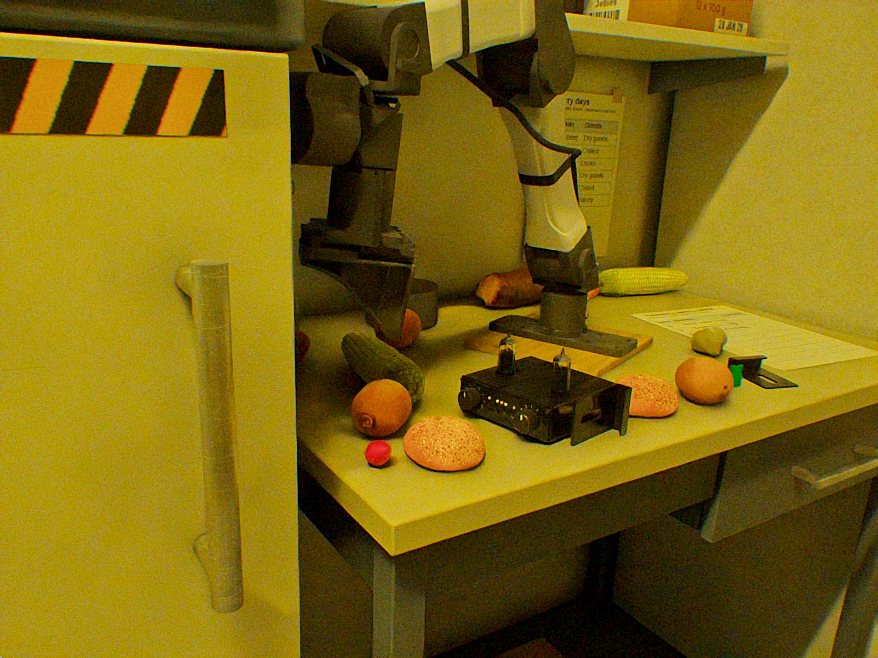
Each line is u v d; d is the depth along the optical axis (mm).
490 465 678
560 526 713
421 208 1217
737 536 1419
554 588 1669
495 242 1317
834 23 1144
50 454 474
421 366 938
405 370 785
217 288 441
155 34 446
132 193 458
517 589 1602
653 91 1394
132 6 434
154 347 491
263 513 570
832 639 1281
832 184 1179
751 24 1258
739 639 1446
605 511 744
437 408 805
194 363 509
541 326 1022
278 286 526
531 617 1613
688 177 1405
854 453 986
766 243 1288
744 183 1308
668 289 1368
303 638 1328
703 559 1495
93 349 471
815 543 1285
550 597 1670
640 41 1042
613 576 1776
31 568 488
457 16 678
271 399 547
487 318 1172
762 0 1236
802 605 1321
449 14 667
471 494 624
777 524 1342
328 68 644
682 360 997
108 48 430
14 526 475
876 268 1139
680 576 1552
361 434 734
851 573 1159
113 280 466
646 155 1457
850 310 1181
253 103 483
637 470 721
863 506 1205
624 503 757
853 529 1224
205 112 468
